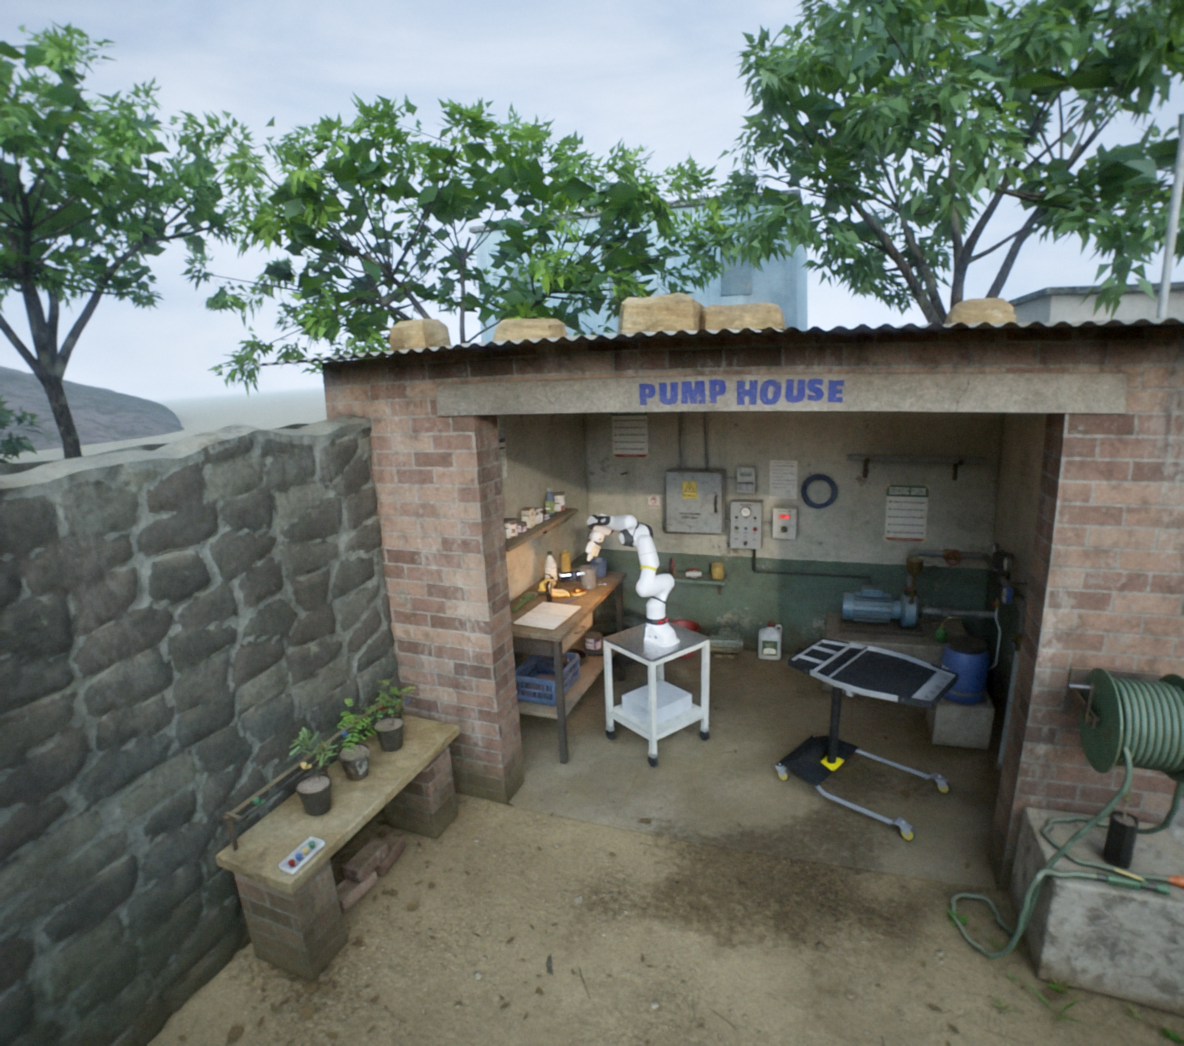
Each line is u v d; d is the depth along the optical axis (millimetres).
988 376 2308
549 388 2923
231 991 2361
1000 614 4292
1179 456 2149
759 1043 2120
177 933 2268
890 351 2424
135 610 2136
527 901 2838
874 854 2993
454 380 3093
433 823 3244
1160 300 3048
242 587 2584
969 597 4728
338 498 3129
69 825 1913
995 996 2197
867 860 2958
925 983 2298
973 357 2325
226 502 2503
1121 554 2278
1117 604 2317
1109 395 2177
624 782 3718
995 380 2302
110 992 2039
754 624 5361
